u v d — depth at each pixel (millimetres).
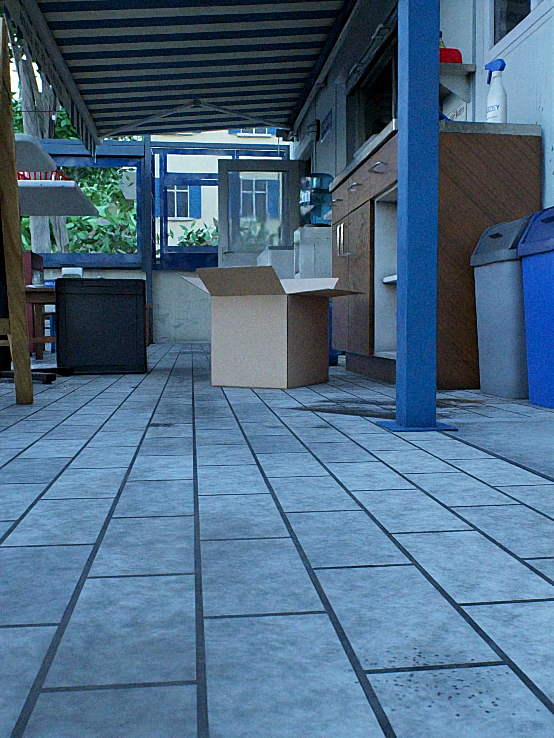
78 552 706
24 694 431
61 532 774
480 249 2354
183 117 7555
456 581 624
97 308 3244
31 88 11218
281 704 421
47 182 2568
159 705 420
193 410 1887
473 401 2088
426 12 1484
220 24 5237
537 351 1963
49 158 2315
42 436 1446
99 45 5430
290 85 6811
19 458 1206
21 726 396
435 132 1503
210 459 1198
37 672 459
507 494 945
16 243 1902
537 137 2453
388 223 2787
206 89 6695
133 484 1009
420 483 1013
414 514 847
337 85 5938
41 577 635
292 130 7903
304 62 6211
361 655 484
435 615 551
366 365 3158
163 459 1198
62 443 1360
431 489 976
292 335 2524
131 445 1338
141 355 3305
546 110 2457
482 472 1087
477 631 521
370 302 2810
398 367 1576
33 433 1486
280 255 5911
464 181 2433
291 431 1512
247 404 2028
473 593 596
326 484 1009
